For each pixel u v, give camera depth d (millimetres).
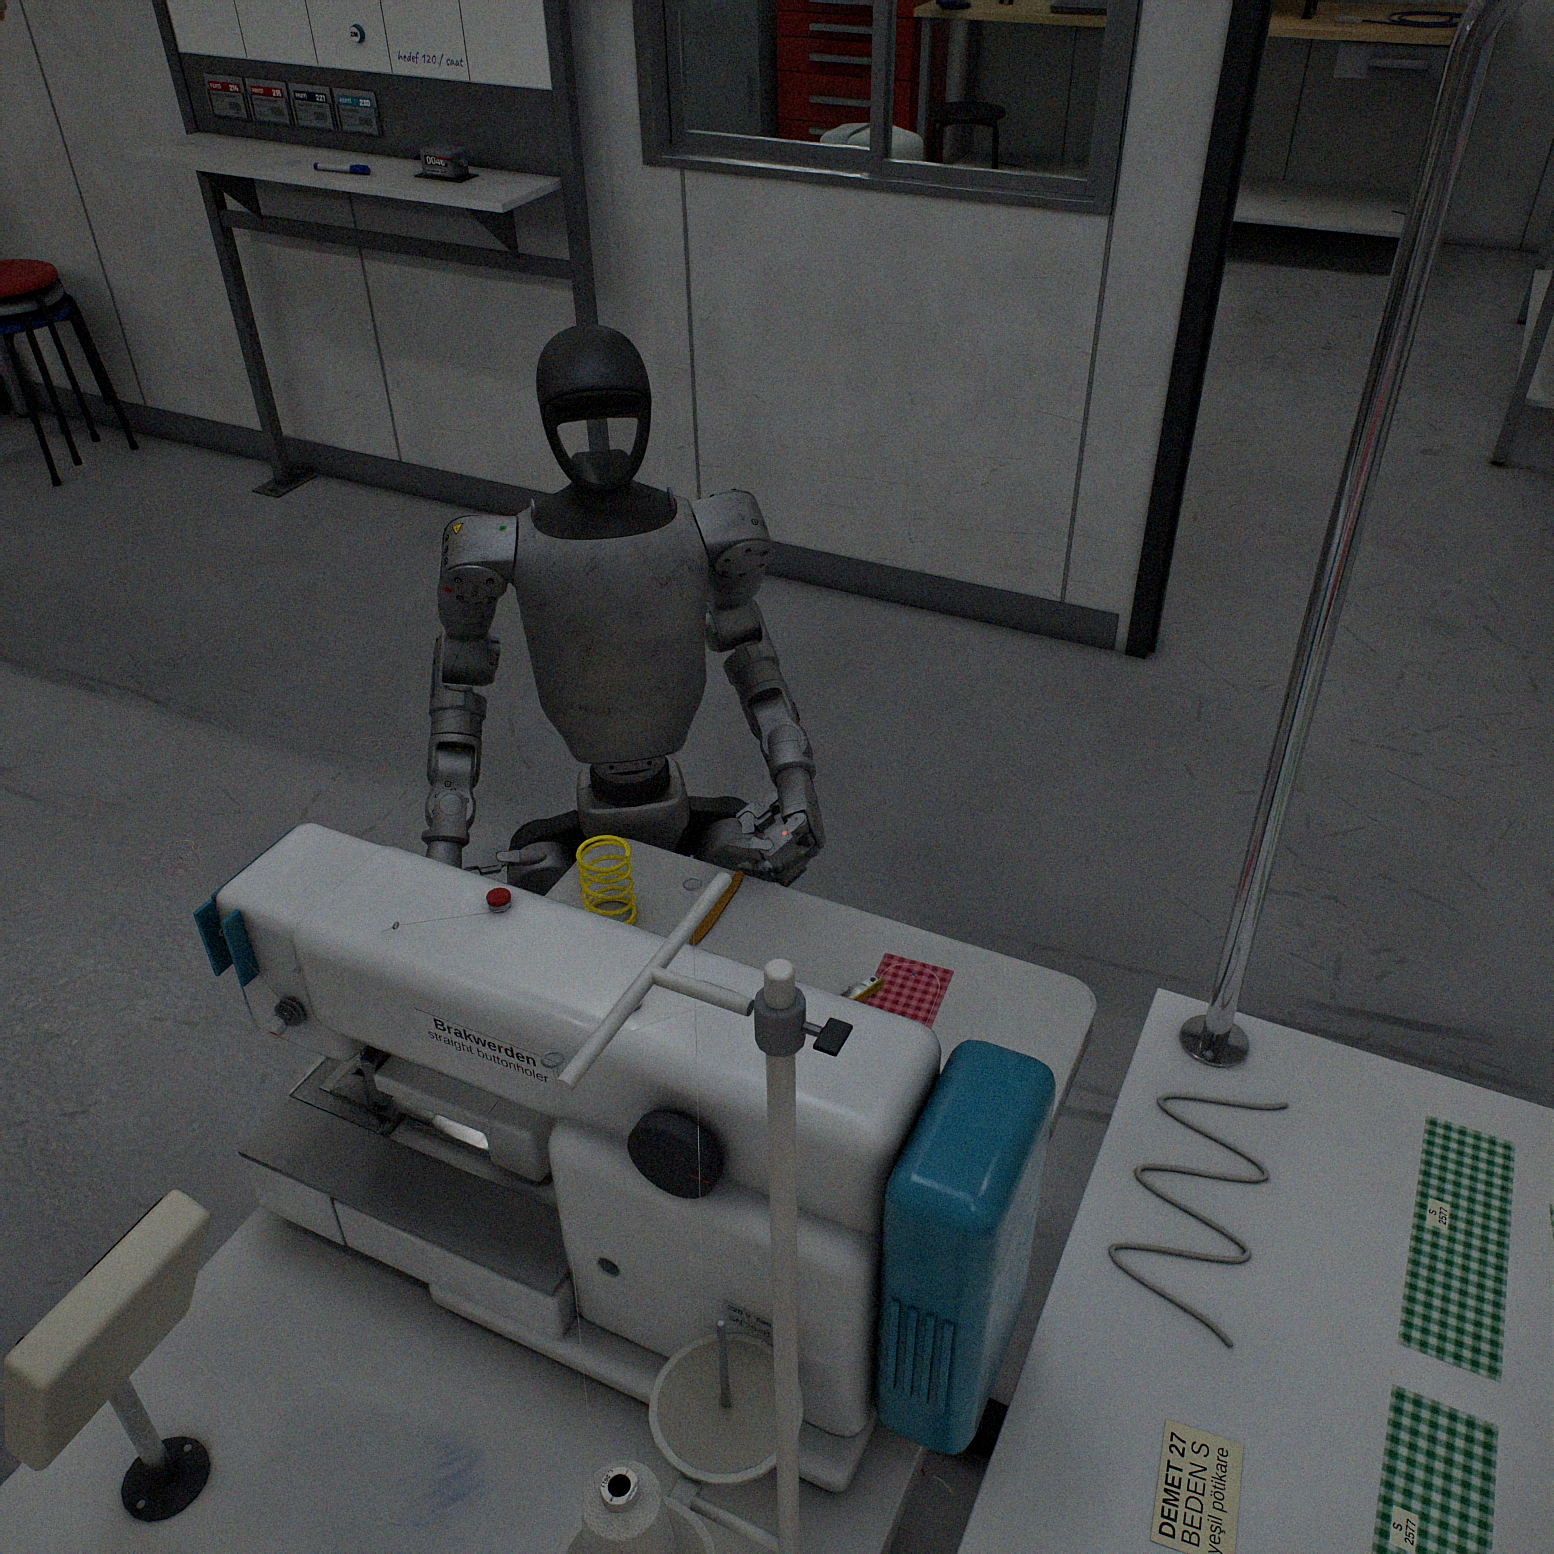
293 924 1012
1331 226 5552
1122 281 2894
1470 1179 1197
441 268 3632
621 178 3266
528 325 3610
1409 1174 1204
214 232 3739
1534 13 5466
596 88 3172
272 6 3288
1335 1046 1321
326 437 4152
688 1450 904
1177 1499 984
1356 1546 960
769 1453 901
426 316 3740
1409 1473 998
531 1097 980
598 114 3204
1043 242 2921
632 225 3320
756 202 3151
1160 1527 969
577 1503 1006
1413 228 874
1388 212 5681
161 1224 865
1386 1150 1224
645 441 1392
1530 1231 1158
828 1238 893
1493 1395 1046
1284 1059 1308
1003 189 2912
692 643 1522
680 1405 928
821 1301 911
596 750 1582
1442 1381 1054
